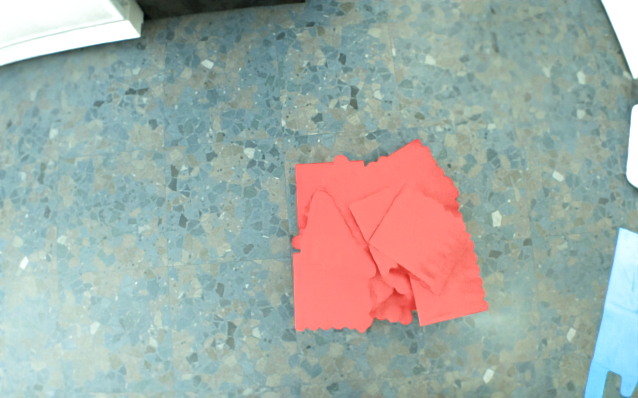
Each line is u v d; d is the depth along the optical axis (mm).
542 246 841
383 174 790
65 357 819
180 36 903
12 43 784
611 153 864
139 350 821
